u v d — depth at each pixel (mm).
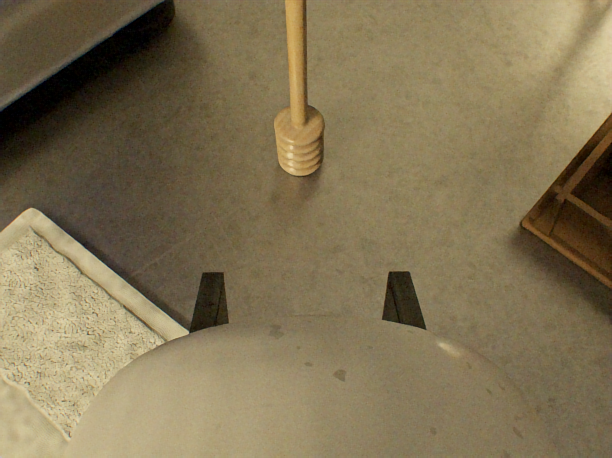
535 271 201
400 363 65
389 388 61
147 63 251
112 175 223
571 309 194
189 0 270
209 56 252
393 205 214
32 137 232
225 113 237
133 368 72
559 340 189
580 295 196
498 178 220
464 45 253
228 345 68
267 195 217
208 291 97
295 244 207
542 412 178
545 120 233
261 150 227
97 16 215
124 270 203
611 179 214
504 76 244
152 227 211
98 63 251
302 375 62
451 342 75
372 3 267
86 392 180
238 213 214
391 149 227
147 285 200
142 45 256
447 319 193
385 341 69
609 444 173
